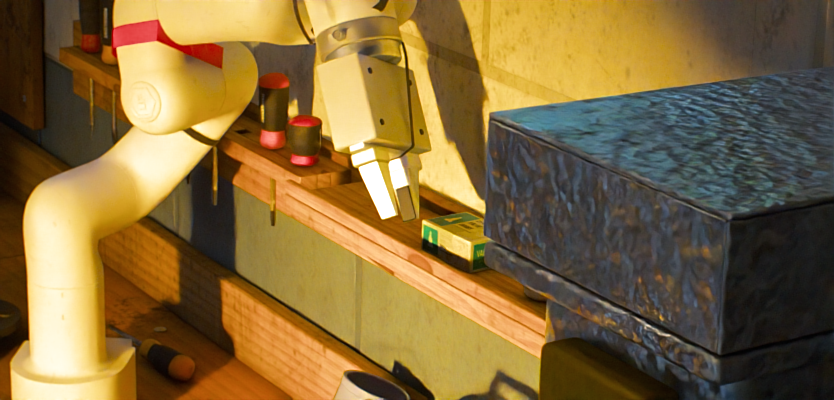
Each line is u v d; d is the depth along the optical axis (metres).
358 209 2.038
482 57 1.976
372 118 1.859
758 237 0.968
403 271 1.906
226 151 2.266
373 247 1.946
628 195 1.016
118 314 2.571
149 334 2.512
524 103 1.926
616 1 1.789
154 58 2.028
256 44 2.353
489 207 1.120
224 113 2.126
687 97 1.155
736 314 0.973
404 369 2.177
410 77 1.966
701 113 1.123
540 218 1.081
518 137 1.087
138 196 2.216
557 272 1.076
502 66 1.947
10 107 2.975
